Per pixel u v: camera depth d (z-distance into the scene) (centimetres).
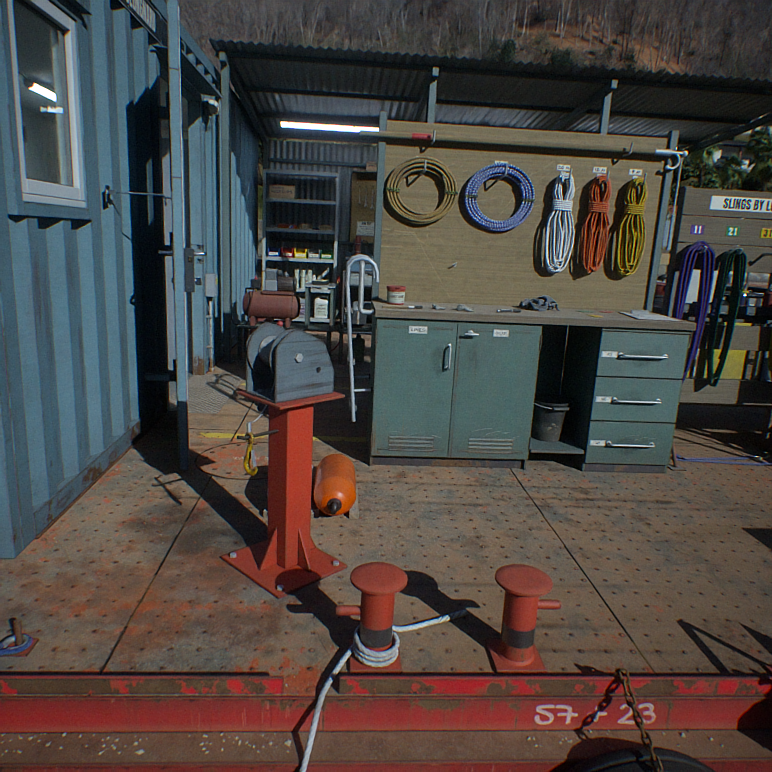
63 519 245.1
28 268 218.1
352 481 260.4
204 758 149.6
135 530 239.2
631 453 324.6
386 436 314.2
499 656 174.9
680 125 645.8
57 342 247.5
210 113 471.1
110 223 294.1
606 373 313.7
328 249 794.7
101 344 285.4
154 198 363.2
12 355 207.9
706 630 194.0
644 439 323.2
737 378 596.3
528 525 260.7
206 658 169.7
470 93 579.2
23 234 214.7
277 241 788.9
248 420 386.5
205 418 385.8
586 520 268.4
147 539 232.7
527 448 320.3
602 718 164.0
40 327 227.3
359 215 778.7
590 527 261.9
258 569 213.5
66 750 149.8
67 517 246.9
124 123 309.1
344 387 484.2
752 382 361.5
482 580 216.2
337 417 402.6
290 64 521.2
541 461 339.5
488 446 318.8
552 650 180.5
